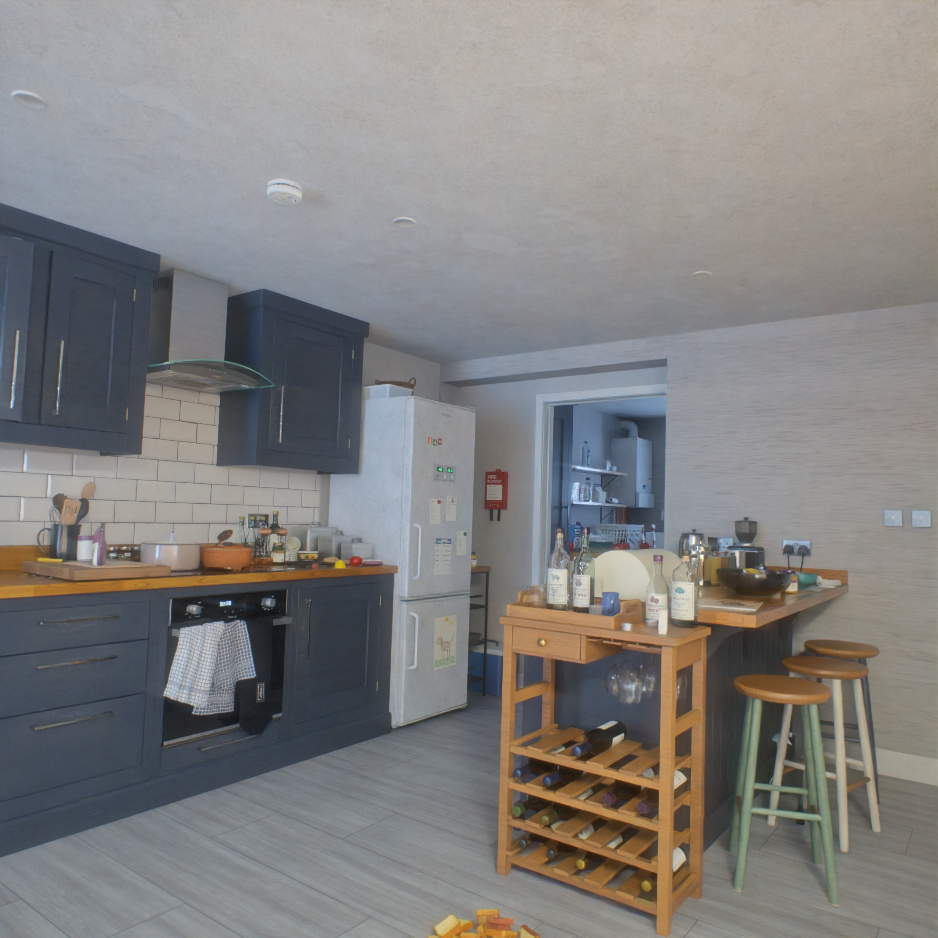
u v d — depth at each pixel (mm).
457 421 4368
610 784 2393
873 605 3590
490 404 5331
